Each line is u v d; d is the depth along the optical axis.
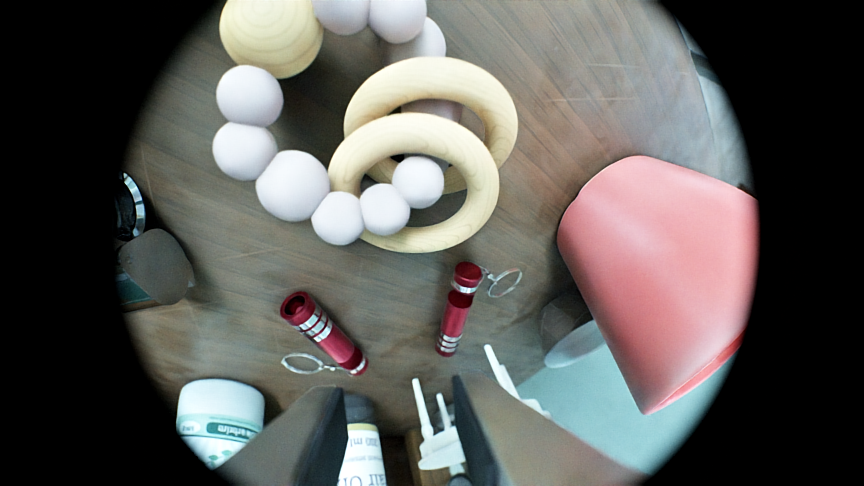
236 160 0.060
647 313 0.095
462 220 0.097
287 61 0.061
